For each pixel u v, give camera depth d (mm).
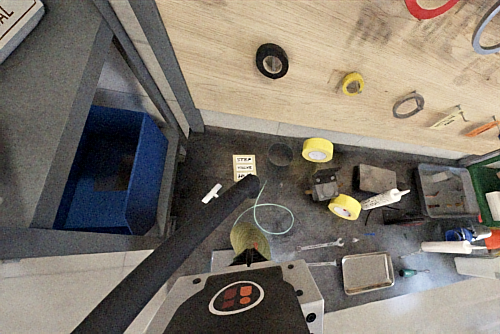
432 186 1129
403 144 1042
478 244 1147
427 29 416
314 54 454
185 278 171
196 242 51
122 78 527
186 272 591
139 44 443
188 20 368
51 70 298
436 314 1968
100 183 609
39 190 258
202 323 73
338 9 368
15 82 278
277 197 763
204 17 365
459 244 802
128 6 373
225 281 98
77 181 589
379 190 926
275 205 752
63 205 548
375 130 807
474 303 2206
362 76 527
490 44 460
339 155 937
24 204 249
